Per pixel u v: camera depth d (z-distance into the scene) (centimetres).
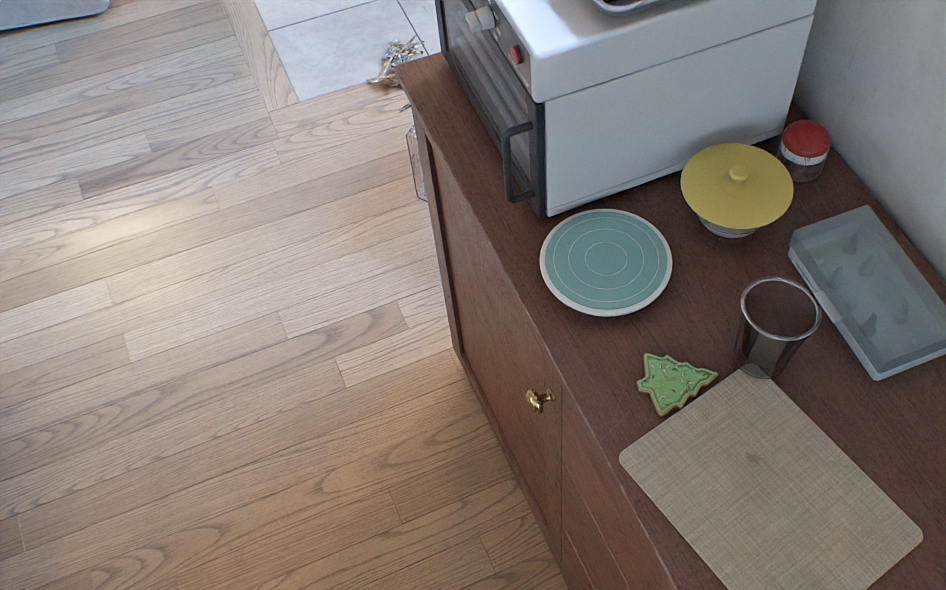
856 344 114.7
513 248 124.0
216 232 230.5
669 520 104.3
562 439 133.1
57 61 261.2
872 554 102.3
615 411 111.5
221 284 222.4
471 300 166.5
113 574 185.7
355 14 272.6
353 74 259.7
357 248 228.4
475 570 186.9
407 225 232.2
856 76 125.1
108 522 191.3
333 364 211.3
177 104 253.0
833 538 103.2
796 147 126.1
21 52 262.9
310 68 260.8
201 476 196.8
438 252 175.8
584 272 118.3
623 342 116.6
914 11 110.7
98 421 203.2
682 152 126.9
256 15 271.9
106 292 220.8
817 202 128.7
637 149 122.3
